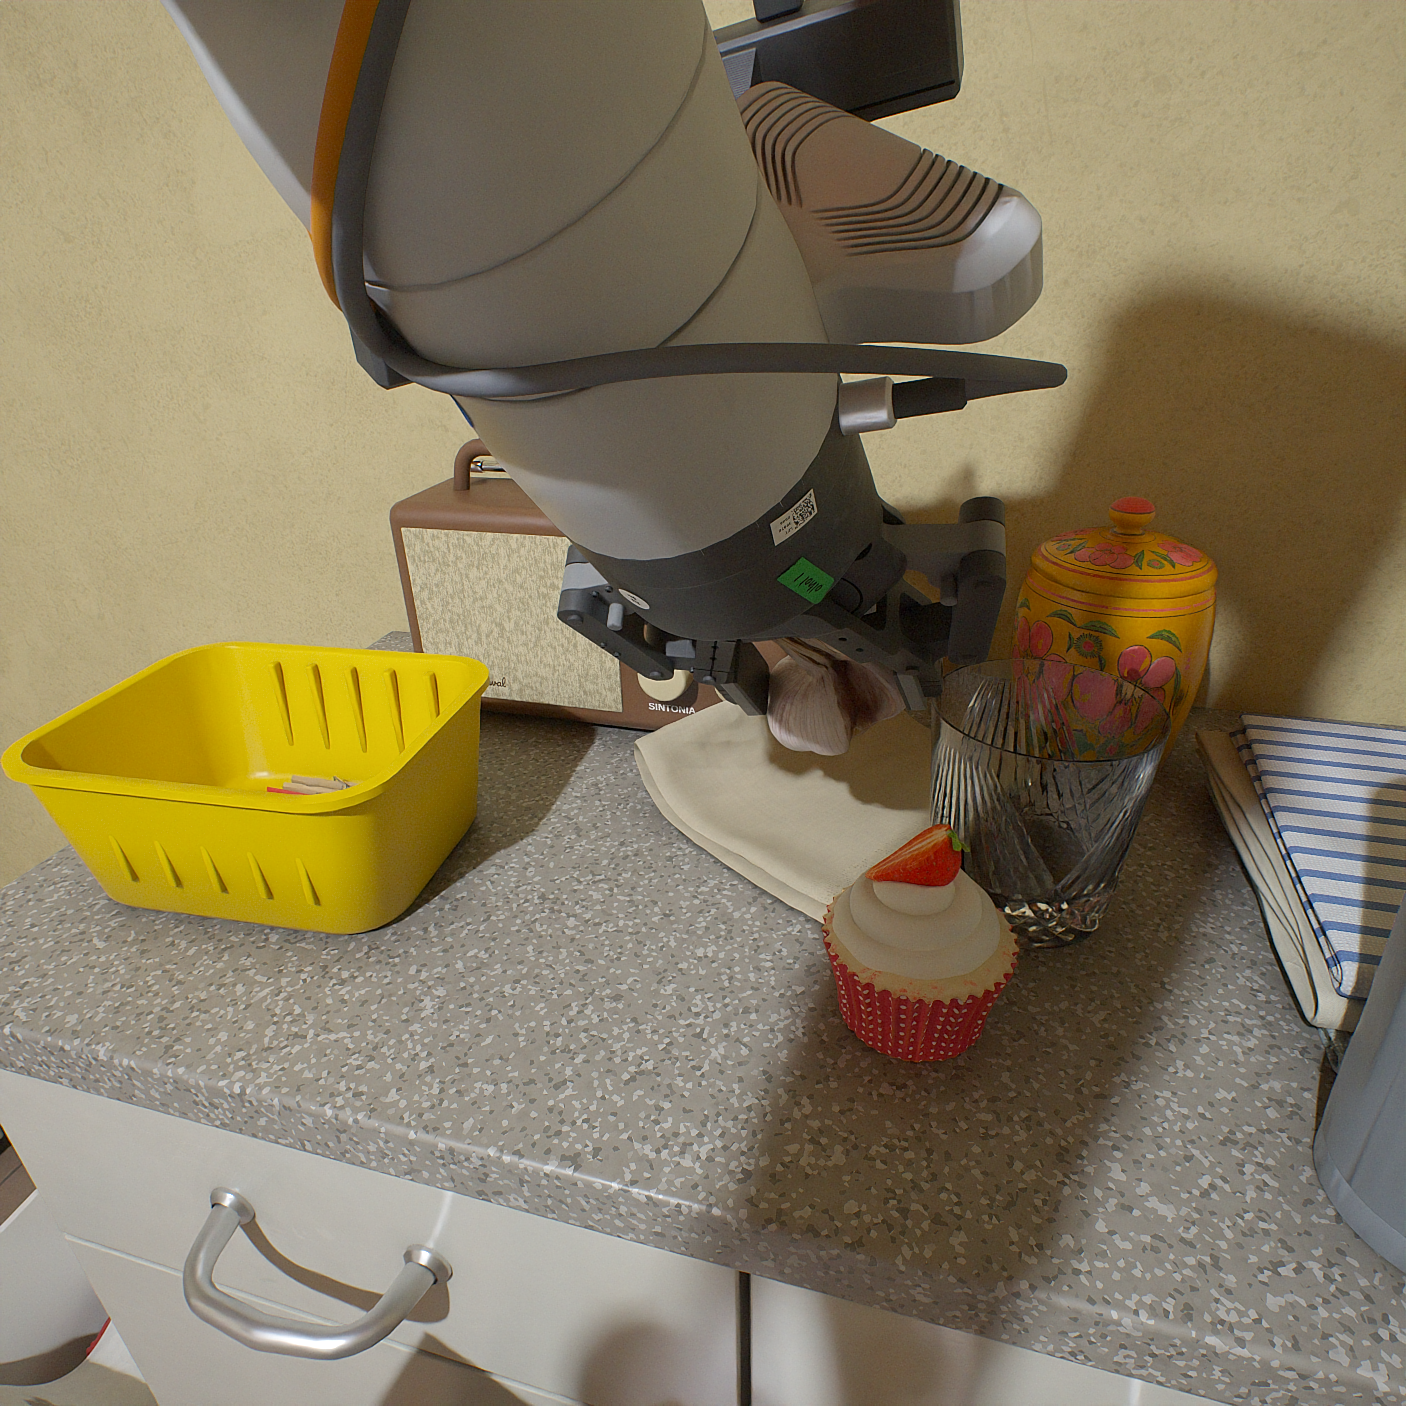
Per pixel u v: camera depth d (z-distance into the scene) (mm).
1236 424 489
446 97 108
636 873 425
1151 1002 345
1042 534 542
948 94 227
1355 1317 244
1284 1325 243
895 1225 270
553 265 130
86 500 739
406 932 392
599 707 534
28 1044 349
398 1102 314
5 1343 906
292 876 369
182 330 643
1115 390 498
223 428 671
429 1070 326
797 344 140
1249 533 511
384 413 628
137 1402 870
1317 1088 309
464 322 138
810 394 180
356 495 665
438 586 527
